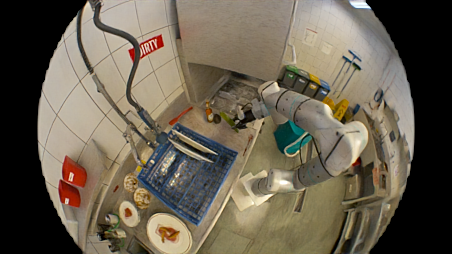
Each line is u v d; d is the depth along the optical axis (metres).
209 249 0.912
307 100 0.279
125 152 0.573
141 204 0.516
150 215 0.507
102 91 0.271
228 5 0.298
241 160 0.756
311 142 1.812
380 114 0.850
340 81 1.738
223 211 1.235
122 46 0.303
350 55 1.110
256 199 0.759
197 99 1.040
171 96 0.829
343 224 0.788
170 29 0.494
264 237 1.003
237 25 0.371
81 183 0.160
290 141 1.399
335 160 0.171
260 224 1.120
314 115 0.241
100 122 0.354
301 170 0.380
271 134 1.888
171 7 0.376
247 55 0.478
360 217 0.549
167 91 0.766
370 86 1.103
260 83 1.259
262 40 0.386
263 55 0.442
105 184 0.418
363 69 1.038
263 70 0.504
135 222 0.428
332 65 1.633
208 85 1.110
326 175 0.252
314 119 0.240
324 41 1.356
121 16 0.180
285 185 0.446
